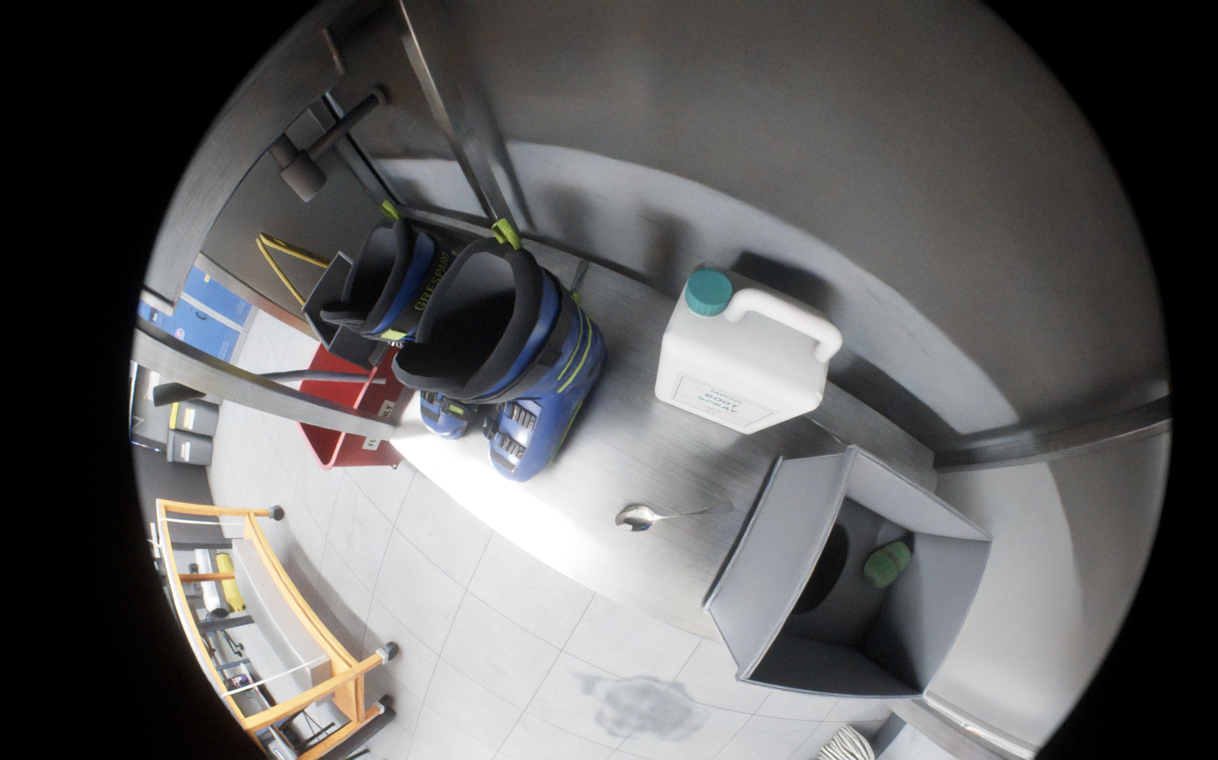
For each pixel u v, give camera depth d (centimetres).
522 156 41.1
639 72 21.5
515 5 12.3
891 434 52.2
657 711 55.7
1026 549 22.0
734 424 46.5
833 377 60.5
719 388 34.4
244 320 70.7
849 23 7.6
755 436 51.4
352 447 44.8
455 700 51.9
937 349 35.1
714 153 29.4
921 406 49.0
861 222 27.4
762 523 43.5
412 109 31.0
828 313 45.0
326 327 41.4
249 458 61.8
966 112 8.0
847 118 17.2
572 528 47.0
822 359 29.1
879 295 35.1
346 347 37.4
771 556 35.3
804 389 29.0
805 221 32.2
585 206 49.4
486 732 49.4
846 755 41.1
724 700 56.9
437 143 41.2
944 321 30.2
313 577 55.6
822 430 52.0
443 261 28.7
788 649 34.5
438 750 42.8
